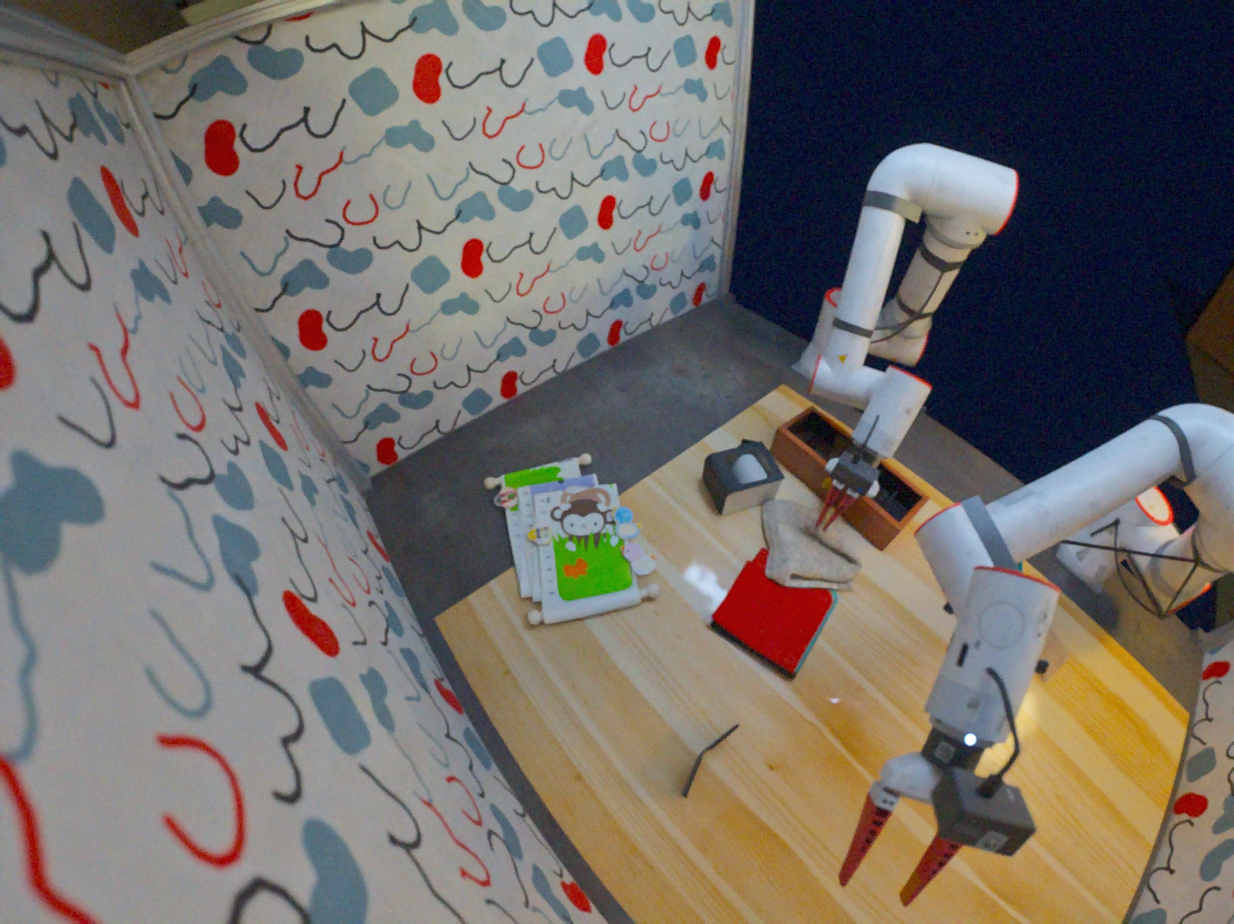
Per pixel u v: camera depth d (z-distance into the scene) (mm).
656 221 1013
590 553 783
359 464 900
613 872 465
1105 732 462
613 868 469
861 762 530
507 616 721
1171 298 3629
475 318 878
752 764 550
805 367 1067
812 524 770
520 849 400
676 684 636
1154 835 316
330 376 741
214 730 149
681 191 996
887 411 629
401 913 170
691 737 583
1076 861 347
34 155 120
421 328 812
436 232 710
